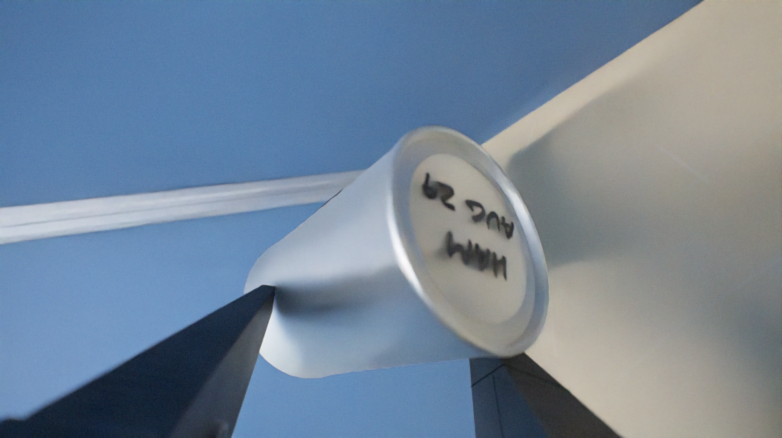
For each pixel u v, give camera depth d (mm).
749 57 142
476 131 269
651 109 179
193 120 164
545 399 94
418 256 88
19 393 226
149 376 75
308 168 274
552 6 135
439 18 128
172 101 145
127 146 176
